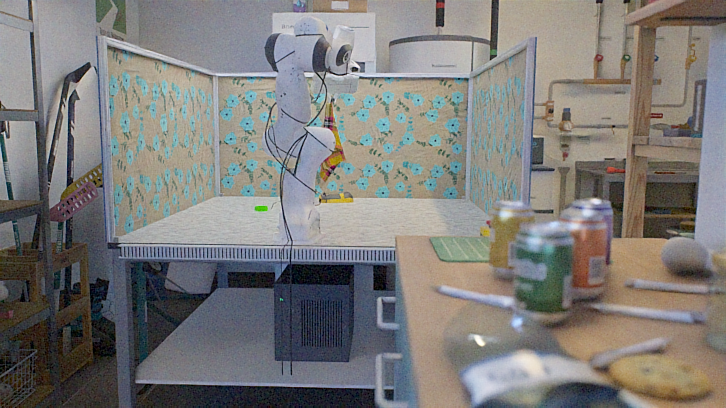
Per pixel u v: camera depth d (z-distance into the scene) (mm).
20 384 2239
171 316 3282
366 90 3153
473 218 2534
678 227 3928
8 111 1994
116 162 2025
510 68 2187
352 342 2452
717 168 1088
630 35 4008
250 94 3178
